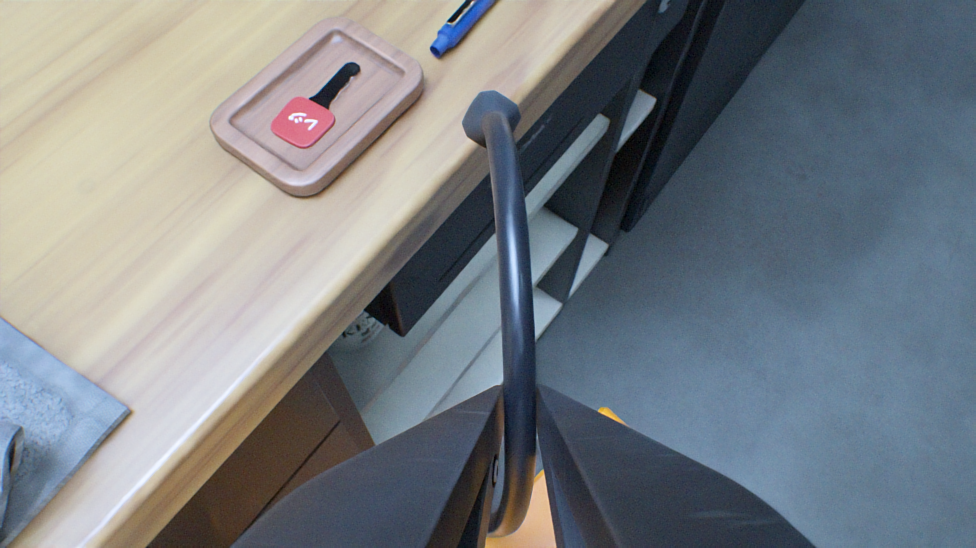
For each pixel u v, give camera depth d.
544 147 0.438
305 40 0.326
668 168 1.162
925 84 1.524
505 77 0.335
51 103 0.319
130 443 0.256
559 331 1.245
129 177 0.304
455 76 0.335
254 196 0.302
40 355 0.264
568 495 0.106
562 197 0.913
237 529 0.417
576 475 0.098
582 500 0.094
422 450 0.102
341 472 0.093
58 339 0.271
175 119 0.318
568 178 0.871
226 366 0.269
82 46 0.334
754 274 1.309
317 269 0.288
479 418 0.119
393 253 0.311
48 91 0.322
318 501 0.084
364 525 0.078
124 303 0.279
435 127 0.321
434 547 0.078
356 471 0.093
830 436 1.182
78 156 0.308
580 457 0.099
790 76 1.519
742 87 1.501
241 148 0.299
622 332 1.249
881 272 1.320
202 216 0.297
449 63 0.338
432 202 0.315
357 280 0.295
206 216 0.297
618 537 0.075
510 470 0.138
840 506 1.133
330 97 0.317
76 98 0.321
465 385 1.094
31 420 0.252
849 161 1.428
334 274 0.288
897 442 1.182
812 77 1.521
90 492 0.248
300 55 0.324
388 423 0.823
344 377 0.609
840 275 1.314
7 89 0.322
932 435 1.189
